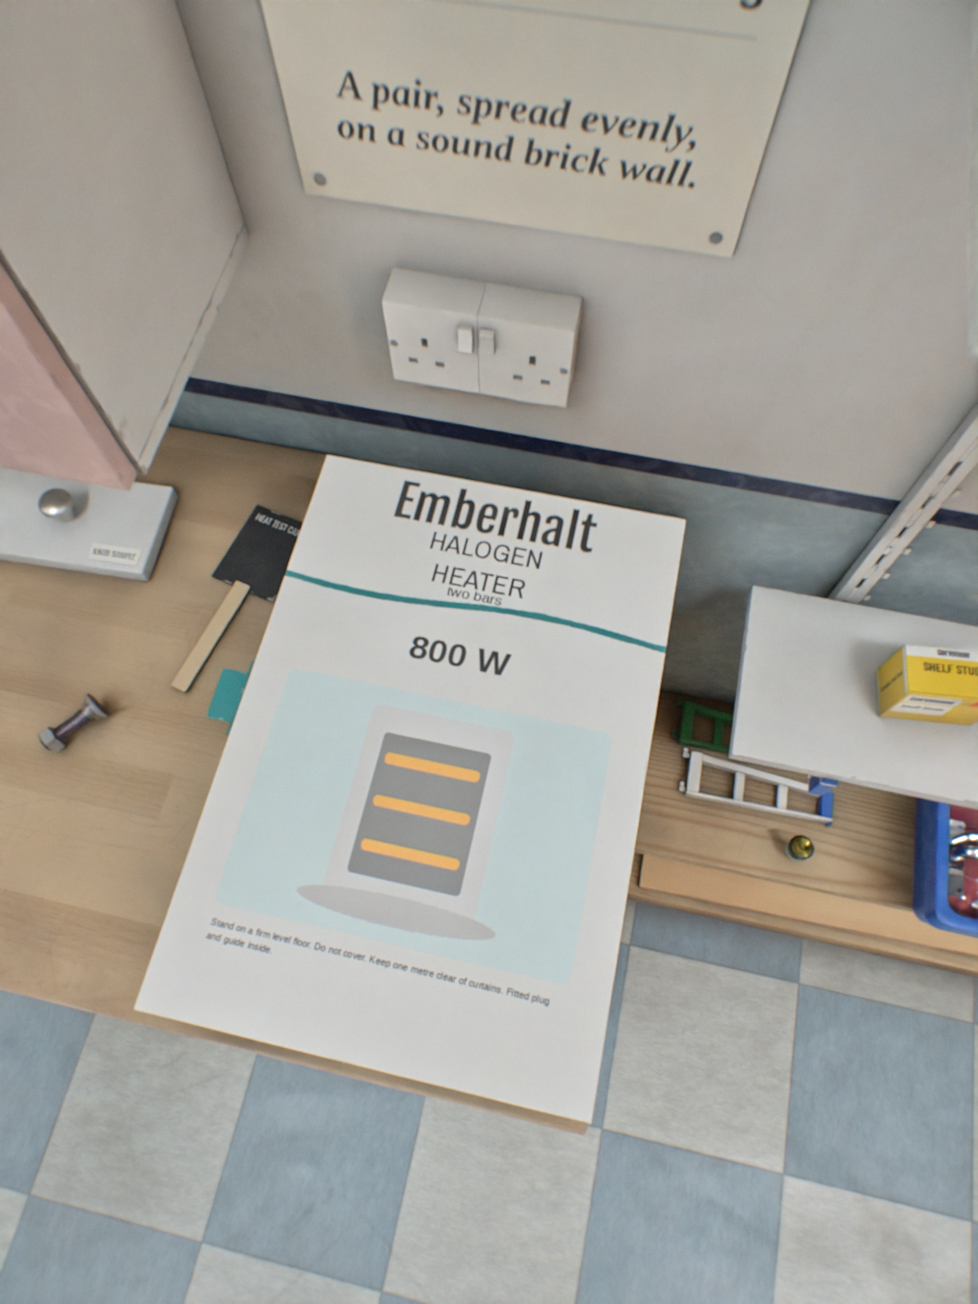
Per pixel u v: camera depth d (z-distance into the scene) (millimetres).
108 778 789
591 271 633
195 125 565
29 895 750
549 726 640
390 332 686
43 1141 1476
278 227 660
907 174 518
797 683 895
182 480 911
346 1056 557
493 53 502
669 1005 1544
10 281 433
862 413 702
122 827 771
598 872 599
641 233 590
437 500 716
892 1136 1461
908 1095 1484
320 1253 1409
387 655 663
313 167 599
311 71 536
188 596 858
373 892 596
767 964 1568
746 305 630
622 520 706
